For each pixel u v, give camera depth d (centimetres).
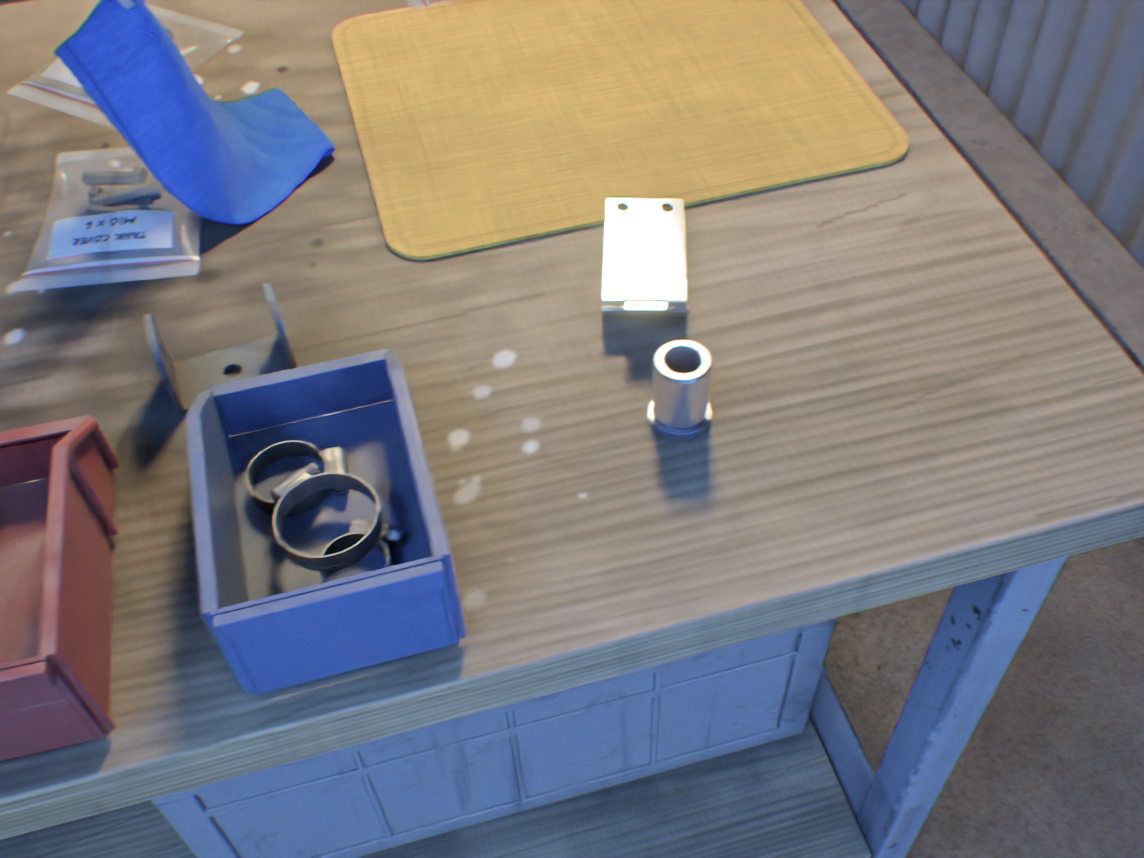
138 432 63.4
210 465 53.7
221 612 47.0
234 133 75.1
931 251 70.5
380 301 69.5
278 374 60.8
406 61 85.7
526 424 62.7
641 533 57.8
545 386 64.5
